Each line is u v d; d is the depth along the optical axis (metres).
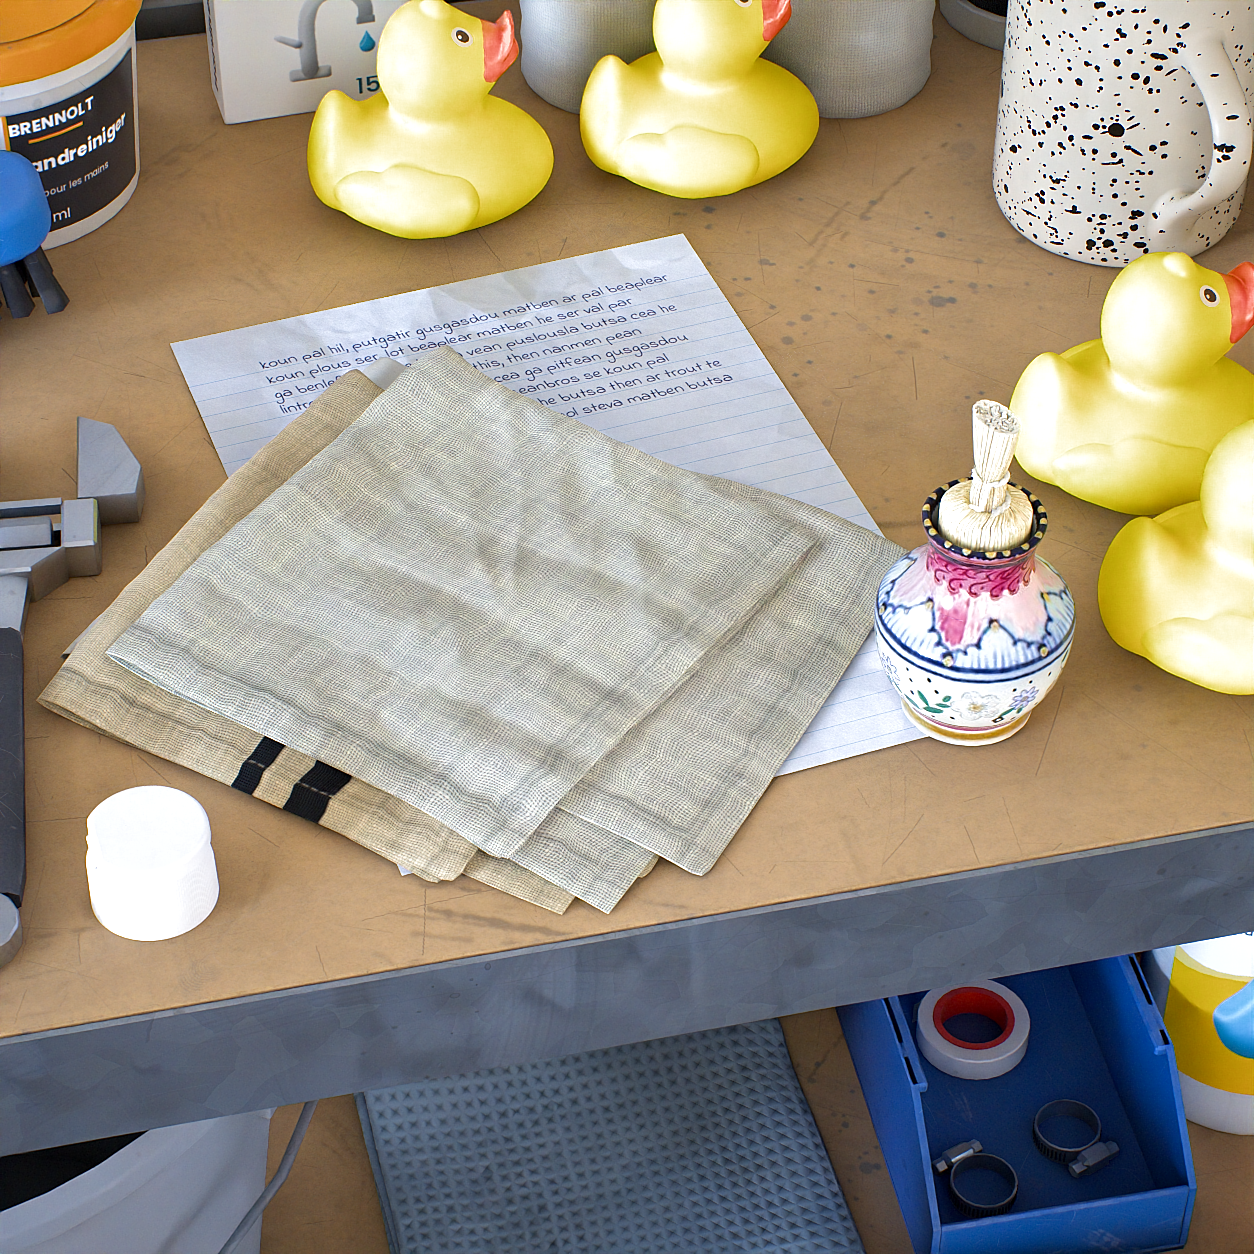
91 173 0.990
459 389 0.914
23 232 0.929
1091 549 0.892
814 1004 0.818
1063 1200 1.251
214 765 0.821
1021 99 0.974
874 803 0.817
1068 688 0.849
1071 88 0.954
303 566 0.864
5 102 0.953
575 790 0.808
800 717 0.837
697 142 0.995
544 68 1.052
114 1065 0.771
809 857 0.802
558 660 0.837
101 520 0.896
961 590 0.800
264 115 1.053
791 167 1.034
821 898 0.793
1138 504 0.883
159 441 0.927
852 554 0.876
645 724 0.827
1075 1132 1.276
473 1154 1.265
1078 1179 1.259
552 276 0.988
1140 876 0.814
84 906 0.789
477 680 0.831
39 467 0.918
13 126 0.960
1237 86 0.927
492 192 0.986
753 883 0.796
